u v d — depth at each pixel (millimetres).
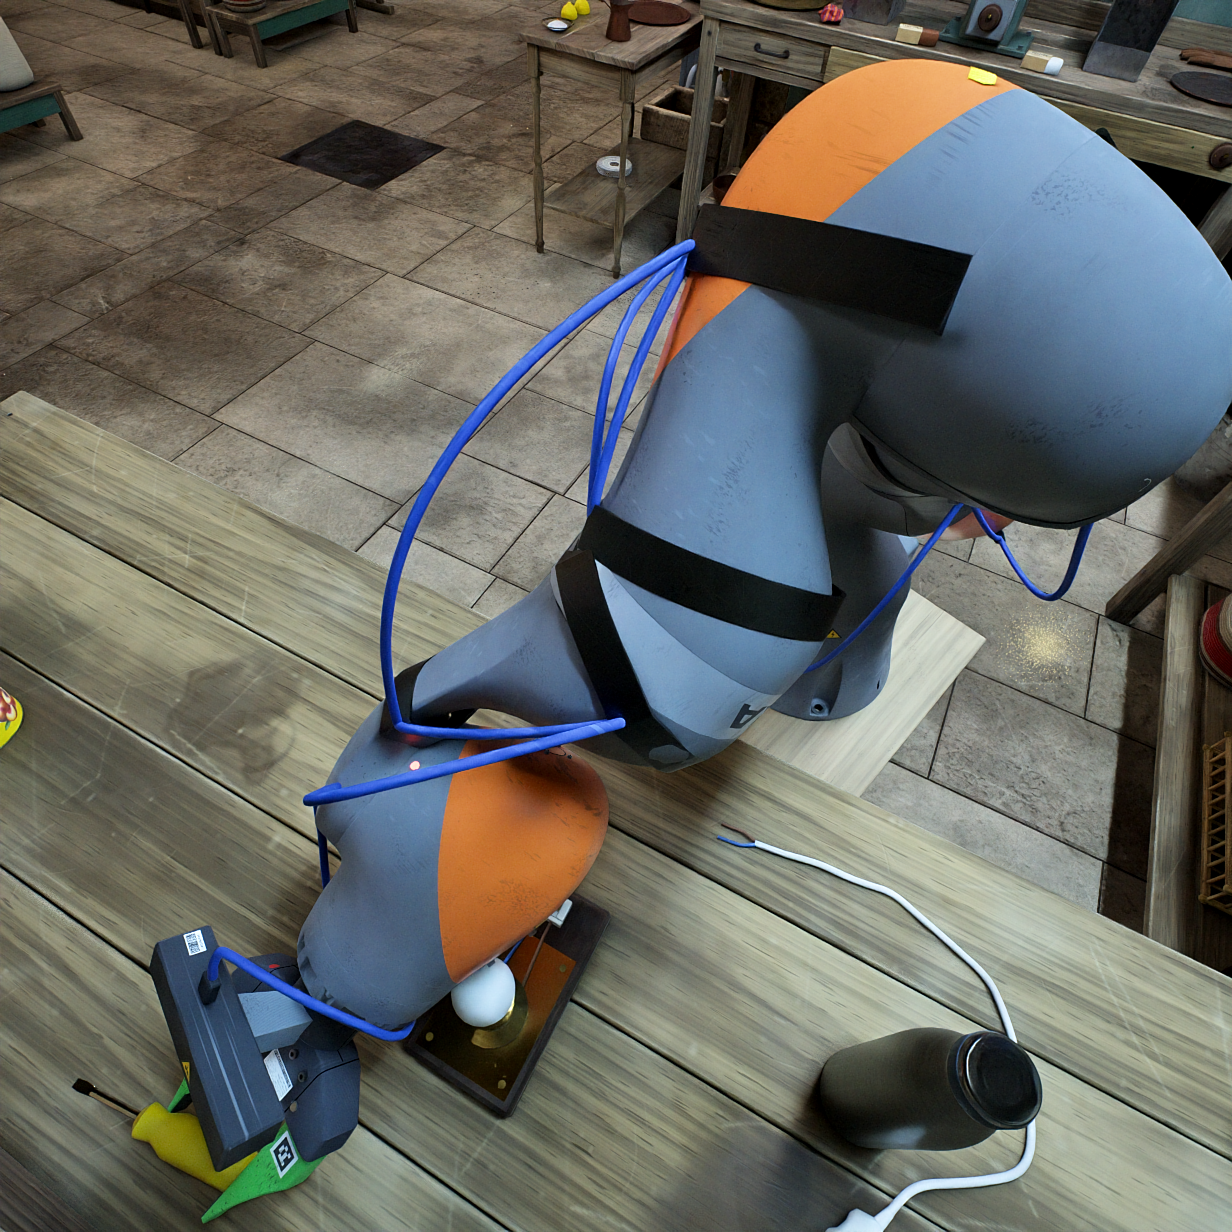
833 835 703
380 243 2949
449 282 2809
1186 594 1778
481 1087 552
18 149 3240
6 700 705
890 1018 611
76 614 800
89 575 833
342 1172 529
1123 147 2078
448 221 3090
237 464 2154
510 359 2540
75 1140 531
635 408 2429
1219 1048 613
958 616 1976
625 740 333
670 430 315
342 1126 441
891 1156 555
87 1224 500
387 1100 557
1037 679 1868
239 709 744
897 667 991
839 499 698
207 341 2497
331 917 421
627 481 335
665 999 610
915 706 956
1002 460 282
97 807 676
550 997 589
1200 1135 575
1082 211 246
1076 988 634
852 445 471
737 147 3056
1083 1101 584
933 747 1734
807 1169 547
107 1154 527
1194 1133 576
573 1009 601
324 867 473
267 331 2551
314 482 2129
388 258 2885
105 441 963
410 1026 454
